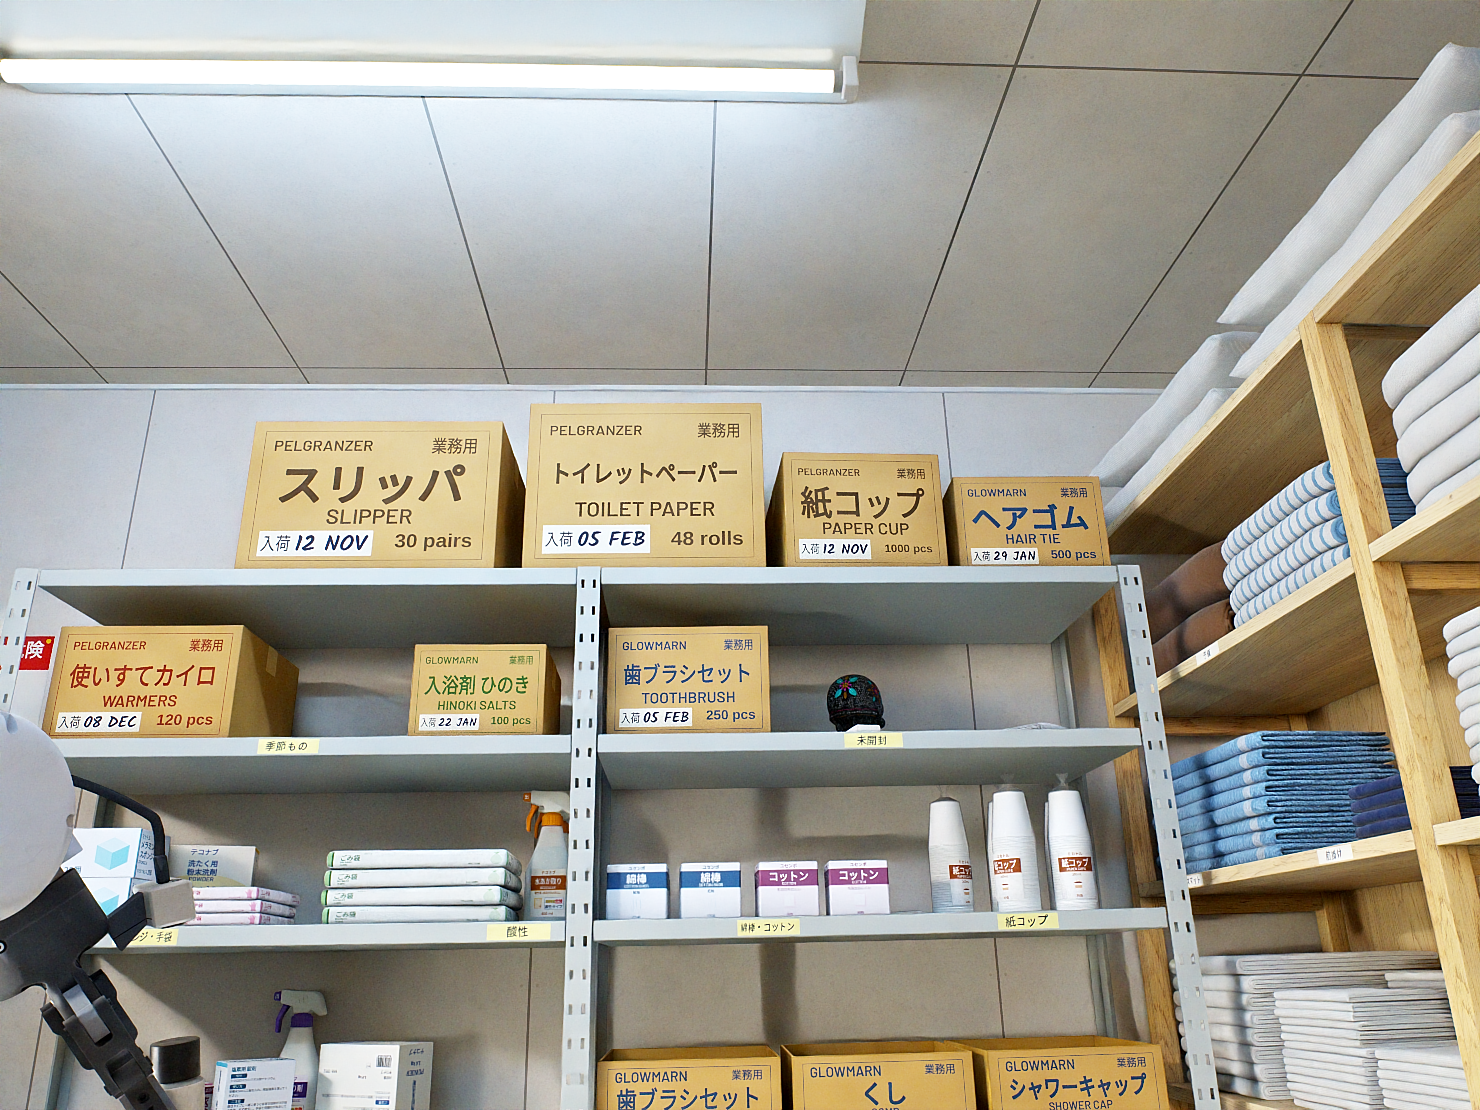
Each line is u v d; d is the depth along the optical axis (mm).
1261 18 1588
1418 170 1335
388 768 1944
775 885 1826
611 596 2015
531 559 1980
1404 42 1632
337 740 1831
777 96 1695
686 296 2224
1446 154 1291
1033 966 2156
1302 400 1757
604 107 1731
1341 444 1483
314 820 2186
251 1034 2045
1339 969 1818
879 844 2224
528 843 2191
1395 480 1561
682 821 2221
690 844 2206
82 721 1867
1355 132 1812
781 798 2247
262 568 1947
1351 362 1647
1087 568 2006
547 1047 2063
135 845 1812
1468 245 1378
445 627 2171
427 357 2419
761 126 1778
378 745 1831
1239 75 1692
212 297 2186
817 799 2250
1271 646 1792
